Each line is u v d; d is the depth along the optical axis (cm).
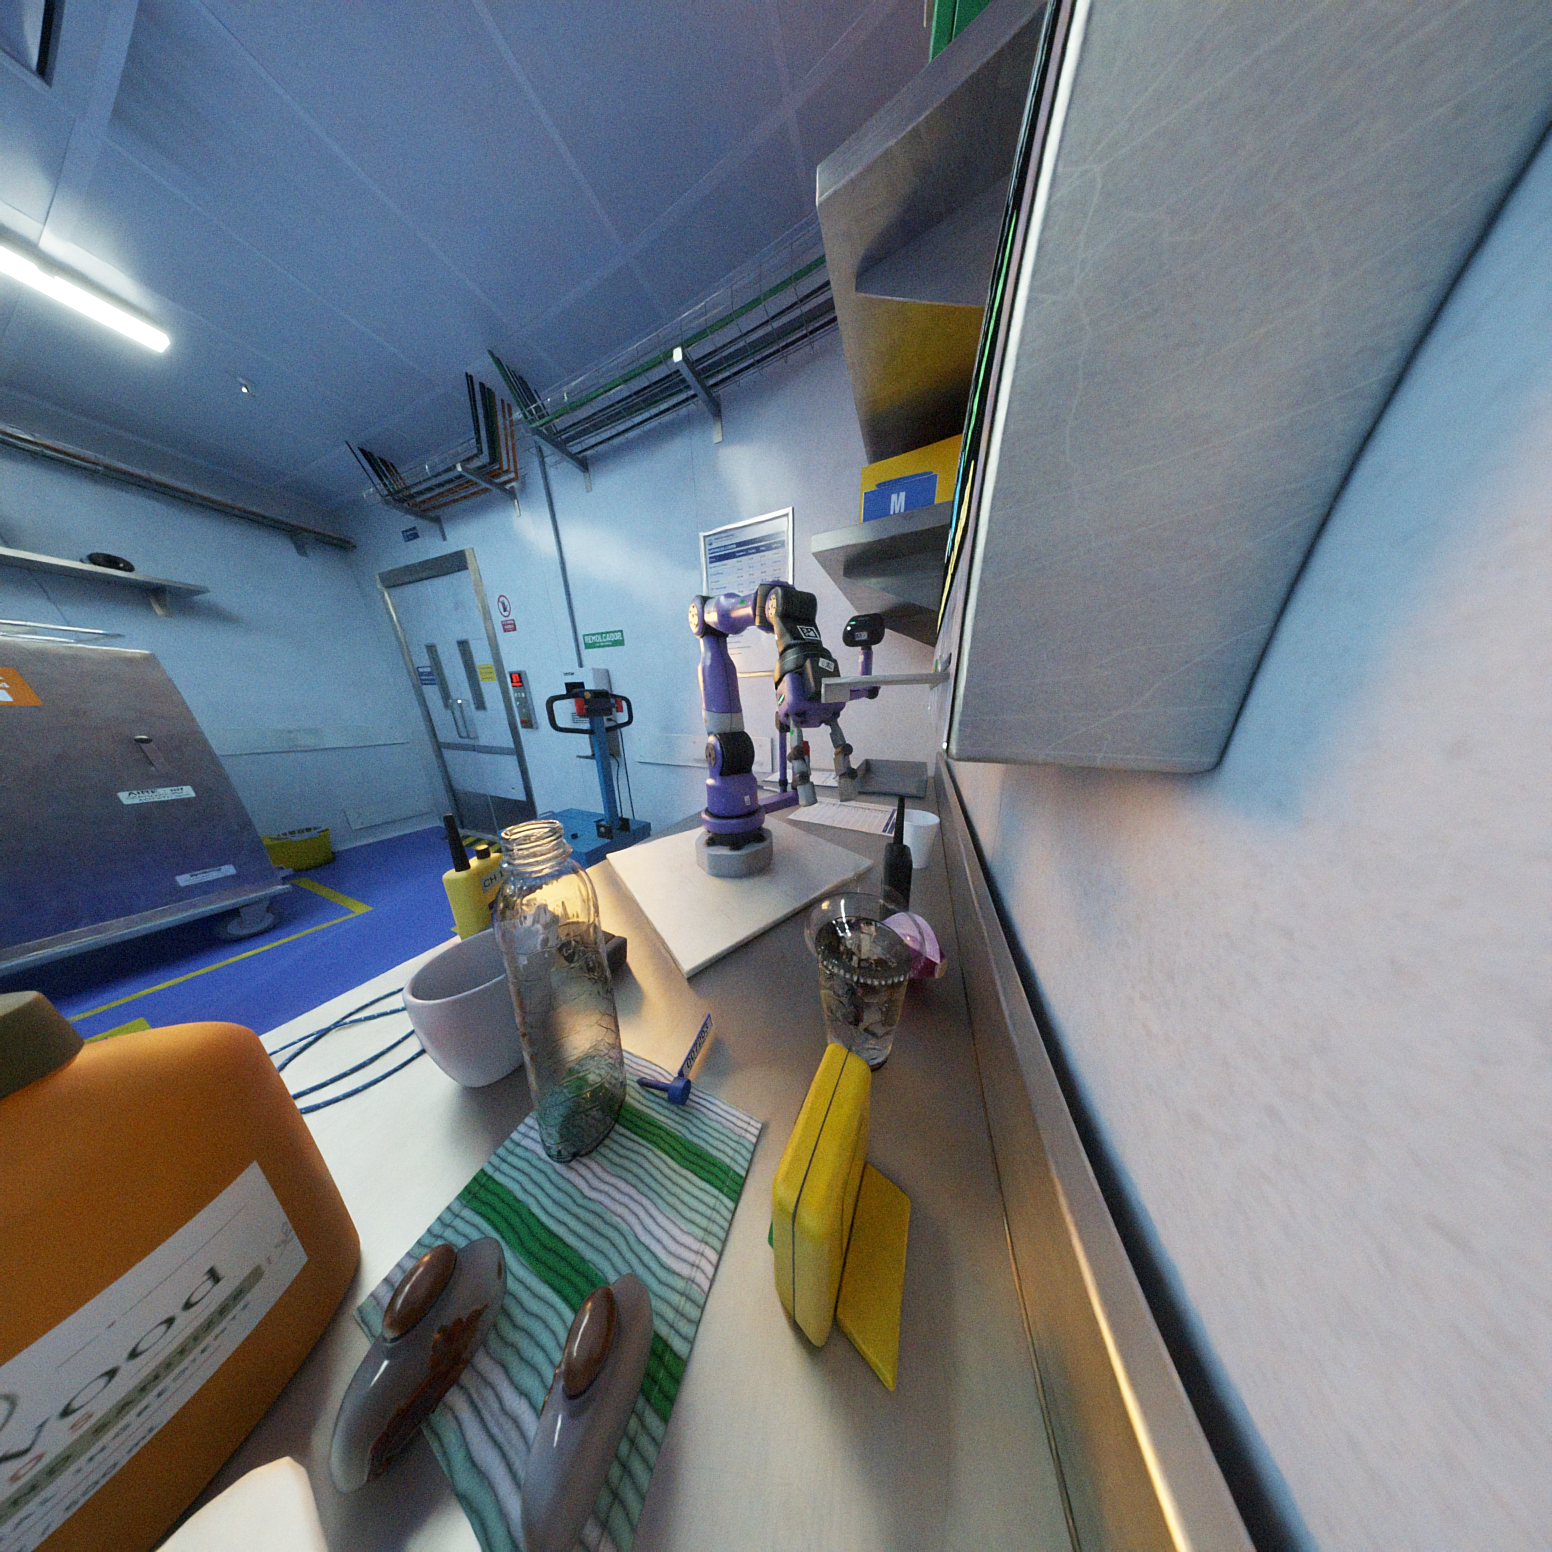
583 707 141.4
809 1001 34.2
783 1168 17.3
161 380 183.4
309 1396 17.8
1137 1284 13.2
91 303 149.0
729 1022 32.2
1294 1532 11.2
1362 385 10.0
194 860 167.8
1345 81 9.6
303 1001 144.8
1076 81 10.9
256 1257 16.6
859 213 51.1
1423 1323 8.5
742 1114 25.2
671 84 93.5
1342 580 10.1
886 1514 14.8
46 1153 13.0
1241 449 10.8
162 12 96.7
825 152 101.8
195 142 112.1
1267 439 10.6
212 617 238.3
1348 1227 9.3
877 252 54.7
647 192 107.8
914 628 107.3
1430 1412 8.6
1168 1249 14.2
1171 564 11.7
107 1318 14.1
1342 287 9.9
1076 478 12.1
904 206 50.8
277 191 117.0
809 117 97.2
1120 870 17.3
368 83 98.3
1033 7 40.9
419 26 91.2
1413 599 8.9
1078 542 12.4
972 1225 20.6
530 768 253.0
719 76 92.5
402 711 309.4
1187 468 11.2
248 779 251.2
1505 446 8.3
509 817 283.5
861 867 58.2
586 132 99.8
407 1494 15.8
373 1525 15.5
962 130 46.0
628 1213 21.1
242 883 177.6
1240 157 10.1
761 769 166.1
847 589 80.2
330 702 276.3
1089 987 19.3
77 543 211.6
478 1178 23.0
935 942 35.1
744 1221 20.7
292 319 148.2
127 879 158.0
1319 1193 9.8
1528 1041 7.2
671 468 150.4
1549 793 7.1
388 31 92.3
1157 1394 11.6
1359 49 9.5
